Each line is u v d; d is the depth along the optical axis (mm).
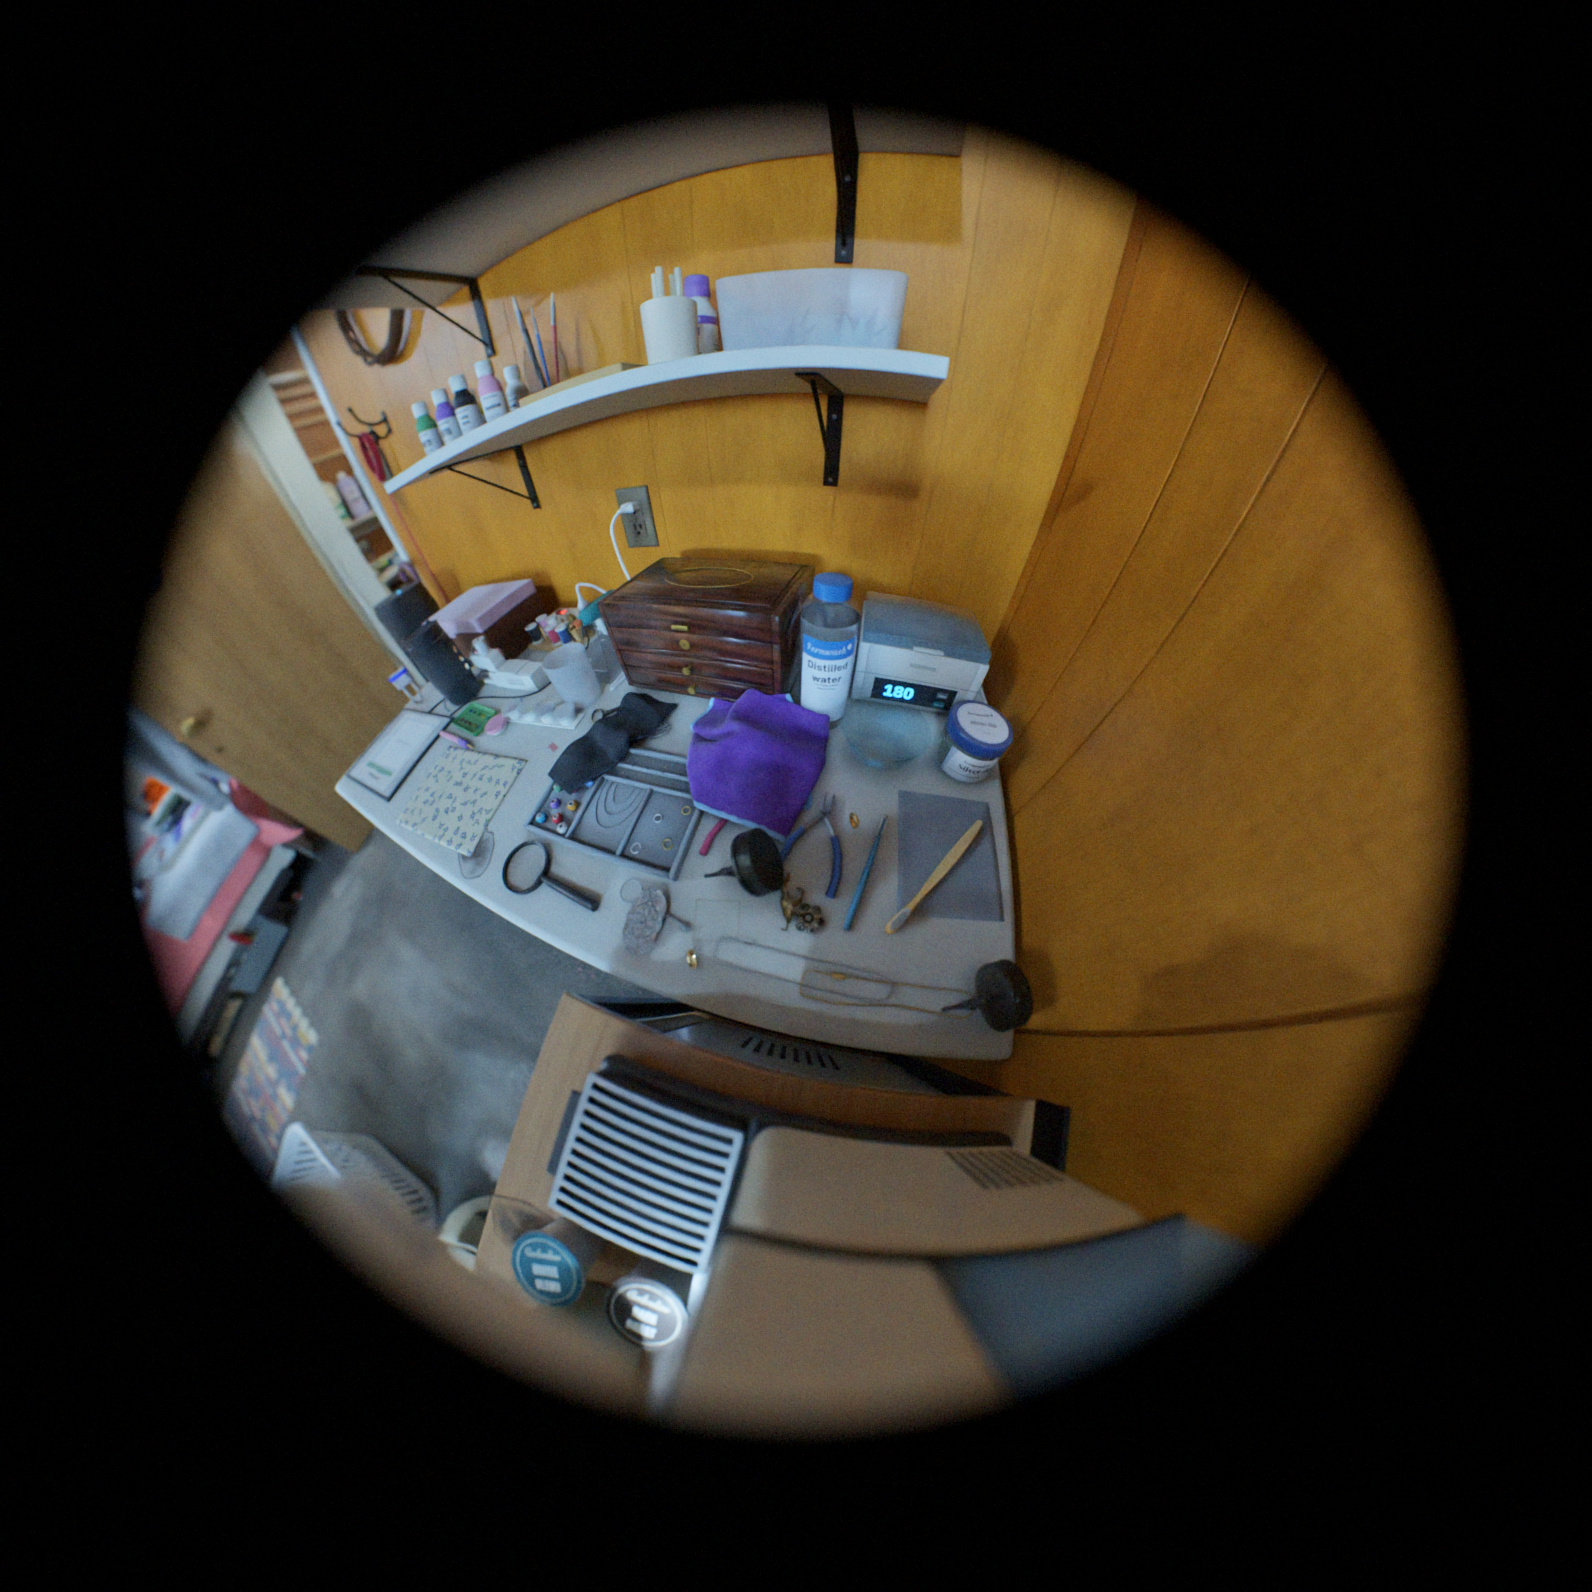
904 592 519
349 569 713
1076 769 275
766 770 391
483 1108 542
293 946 620
